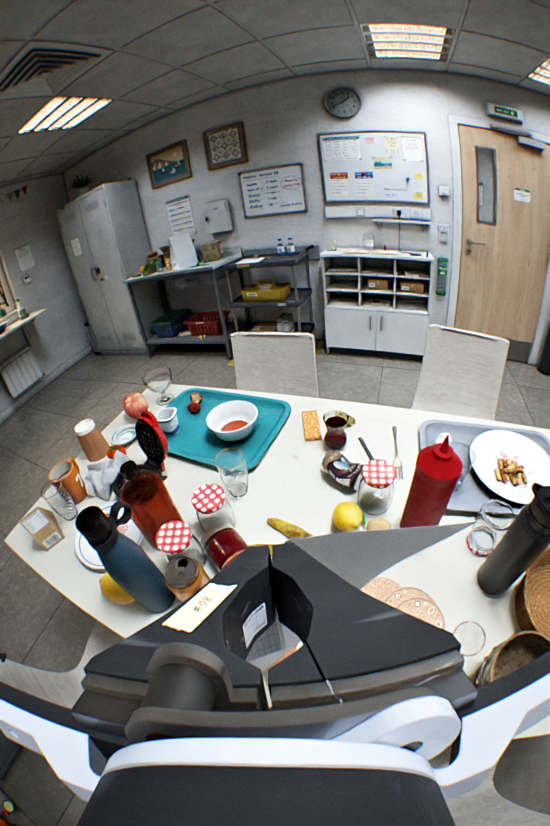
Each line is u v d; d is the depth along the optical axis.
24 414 2.821
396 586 0.487
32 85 0.664
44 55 0.475
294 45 1.014
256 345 1.323
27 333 2.905
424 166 1.735
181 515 0.684
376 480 0.567
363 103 1.552
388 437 0.795
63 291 3.274
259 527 0.637
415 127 1.548
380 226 2.210
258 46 1.011
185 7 0.498
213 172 2.331
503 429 0.717
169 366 3.061
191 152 2.236
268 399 0.963
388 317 2.374
